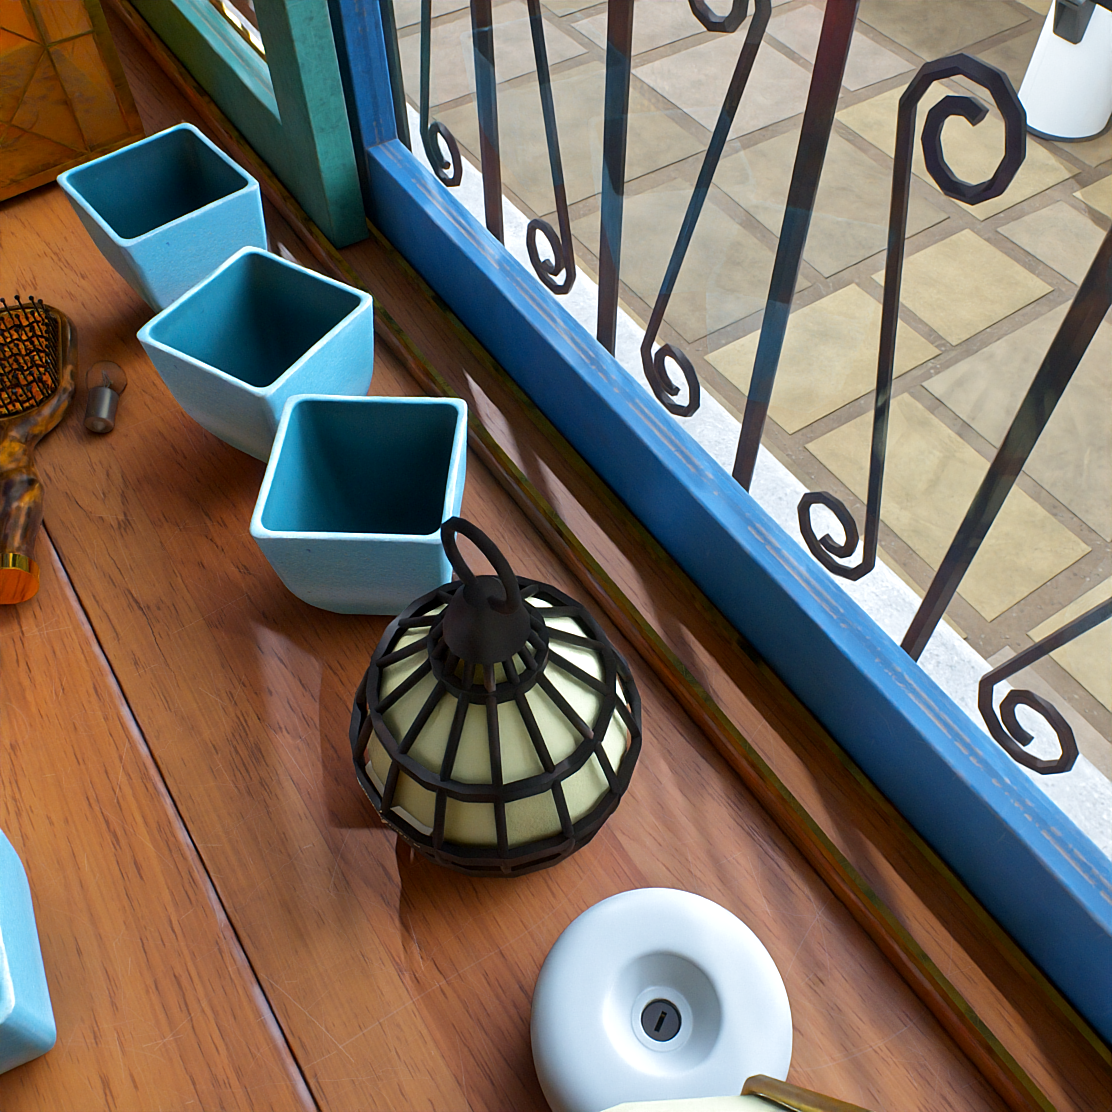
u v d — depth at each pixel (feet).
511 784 1.244
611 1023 1.214
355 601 1.641
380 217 2.236
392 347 2.119
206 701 1.652
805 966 1.421
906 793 1.459
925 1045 1.363
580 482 1.872
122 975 1.408
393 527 1.824
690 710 1.636
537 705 1.257
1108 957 1.233
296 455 1.649
